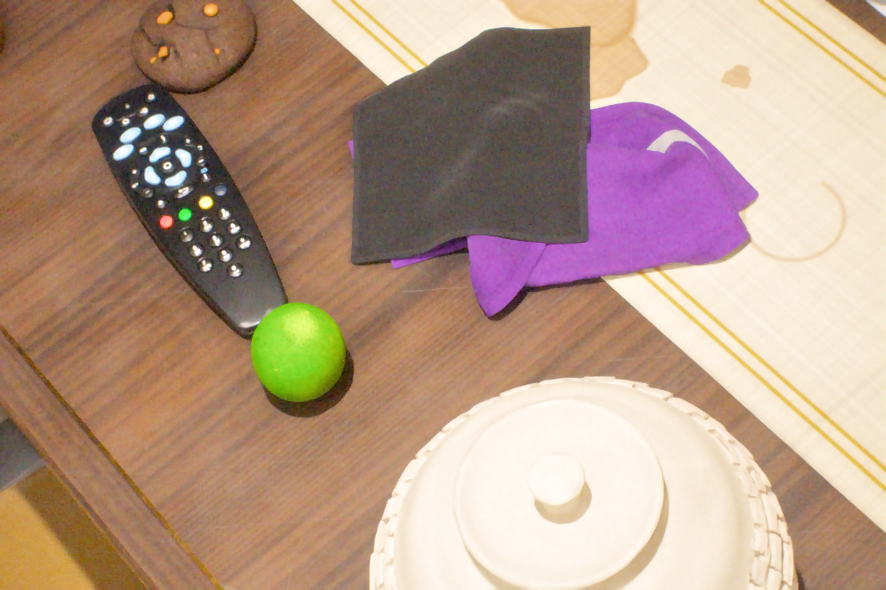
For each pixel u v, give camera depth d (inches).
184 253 51.19
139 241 52.79
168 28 55.07
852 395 47.39
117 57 56.10
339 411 49.29
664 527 39.70
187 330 51.15
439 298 50.51
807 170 50.77
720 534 40.13
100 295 52.10
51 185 54.16
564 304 49.88
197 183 52.06
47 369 51.18
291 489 48.39
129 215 53.27
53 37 56.83
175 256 51.19
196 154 52.52
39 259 52.97
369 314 50.58
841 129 51.25
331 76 54.63
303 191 52.82
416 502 41.56
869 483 46.17
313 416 49.33
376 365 49.80
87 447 49.84
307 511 48.03
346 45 55.02
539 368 49.07
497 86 53.17
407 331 50.16
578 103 52.71
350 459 48.57
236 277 50.78
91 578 60.19
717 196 49.95
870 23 52.84
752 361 48.23
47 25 57.09
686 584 39.52
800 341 48.33
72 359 51.23
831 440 46.87
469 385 49.12
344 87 54.37
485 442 40.54
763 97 52.11
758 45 52.97
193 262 51.05
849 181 50.42
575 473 39.20
